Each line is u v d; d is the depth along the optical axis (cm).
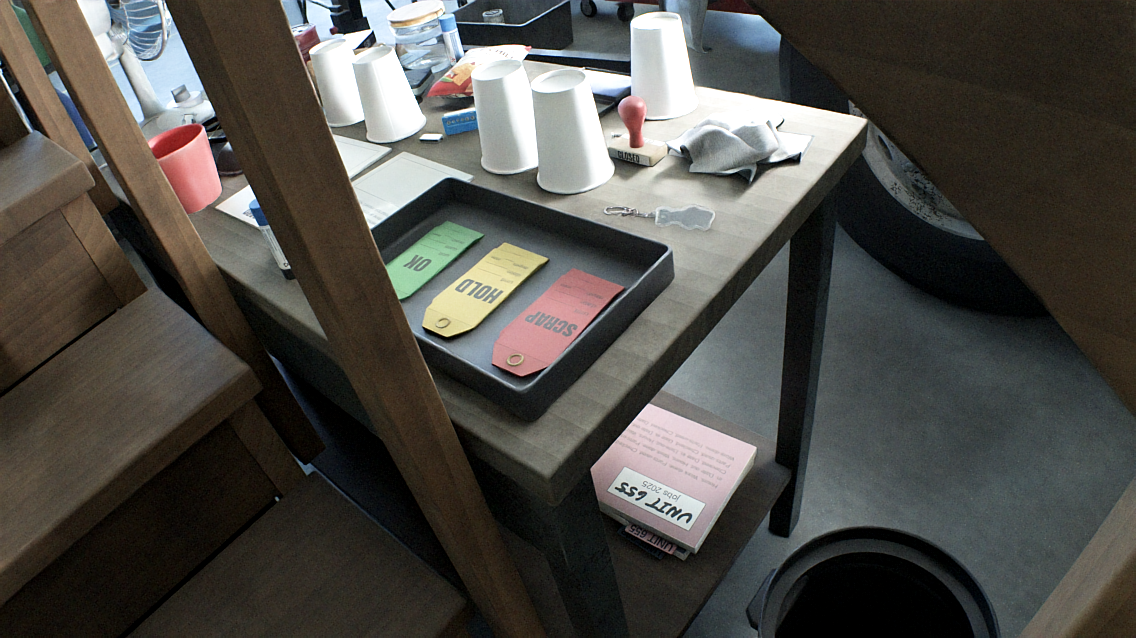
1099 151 9.0
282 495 83.0
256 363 80.6
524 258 66.1
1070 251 10.2
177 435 65.8
